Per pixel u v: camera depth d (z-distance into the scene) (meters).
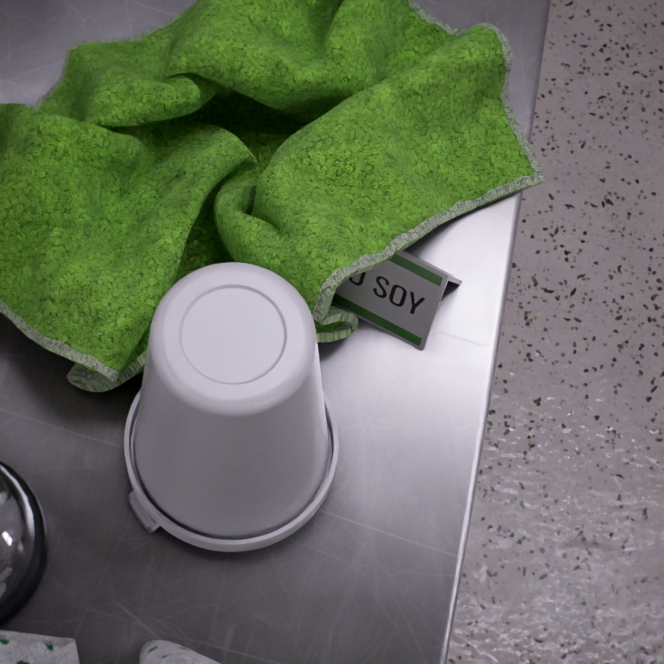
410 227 0.714
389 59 0.787
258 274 0.603
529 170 0.775
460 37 0.771
